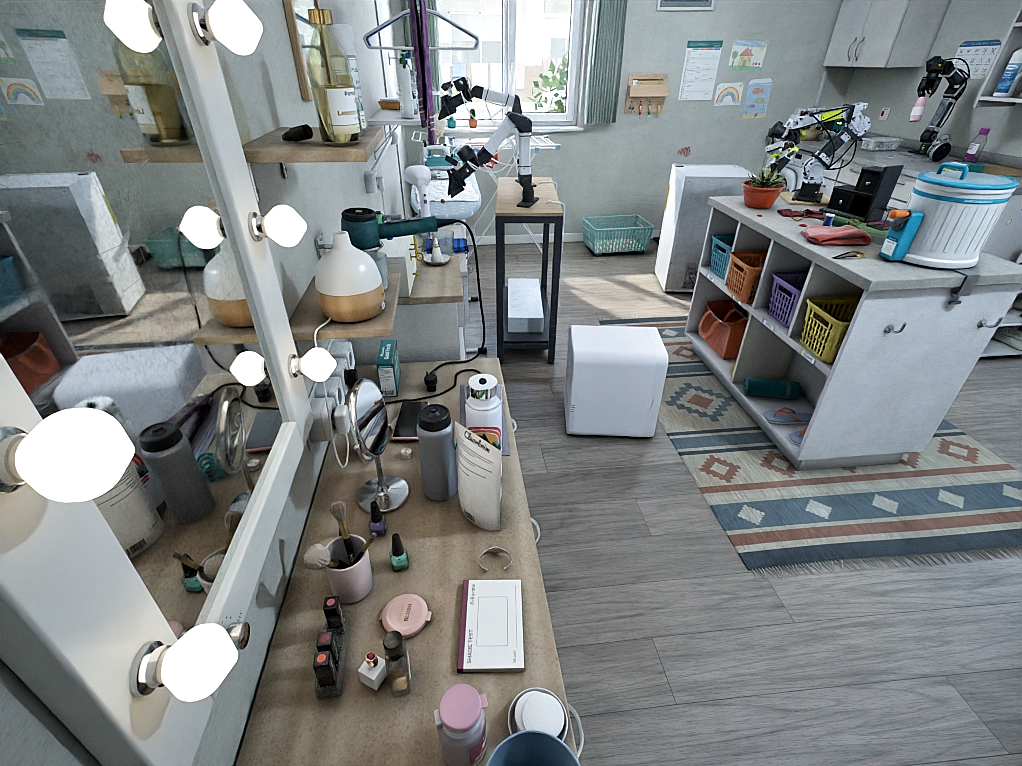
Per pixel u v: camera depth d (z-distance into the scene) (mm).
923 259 1810
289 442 859
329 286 944
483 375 1007
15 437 321
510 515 1041
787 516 2033
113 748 438
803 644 1602
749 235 2532
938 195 1728
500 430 1039
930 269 1807
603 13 4019
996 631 1652
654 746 1366
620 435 2419
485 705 649
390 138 3051
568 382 2431
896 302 1799
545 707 704
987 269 1804
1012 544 1934
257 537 708
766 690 1487
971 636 1636
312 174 1258
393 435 1228
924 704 1466
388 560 949
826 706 1455
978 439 2455
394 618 834
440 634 829
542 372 2950
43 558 357
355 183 1841
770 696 1474
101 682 405
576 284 4087
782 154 2492
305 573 926
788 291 2357
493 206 4766
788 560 1857
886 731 1407
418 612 843
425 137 4390
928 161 3539
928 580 1802
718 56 4326
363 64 2238
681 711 1437
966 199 1685
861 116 2411
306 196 1191
